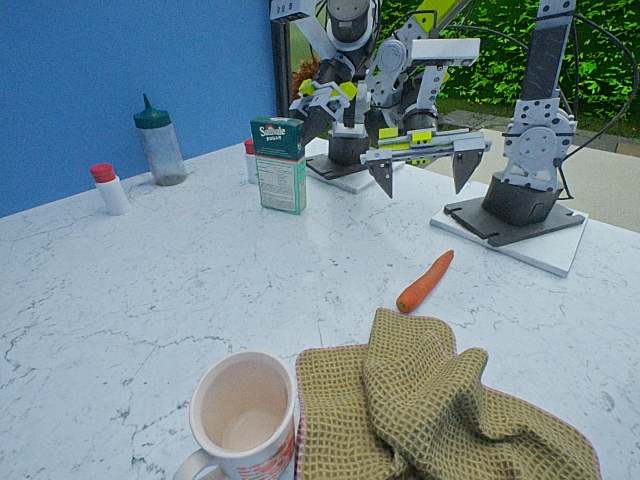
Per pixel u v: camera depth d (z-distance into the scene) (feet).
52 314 1.308
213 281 1.459
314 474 0.778
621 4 13.899
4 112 1.768
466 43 1.305
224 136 2.892
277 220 1.889
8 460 0.876
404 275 1.477
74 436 0.924
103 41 1.961
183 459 0.872
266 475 0.748
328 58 1.631
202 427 0.678
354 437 0.860
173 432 0.929
